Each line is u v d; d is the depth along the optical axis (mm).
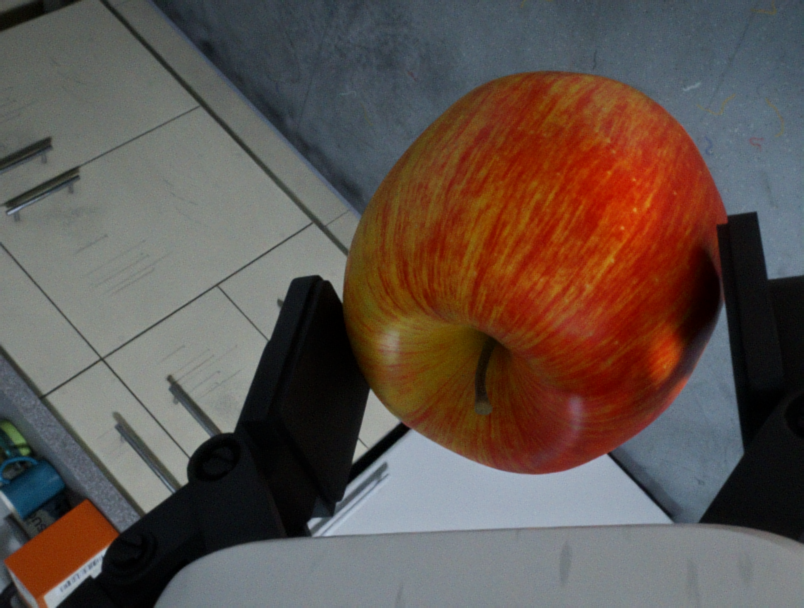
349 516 1679
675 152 167
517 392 171
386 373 178
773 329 137
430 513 1775
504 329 152
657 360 156
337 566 126
